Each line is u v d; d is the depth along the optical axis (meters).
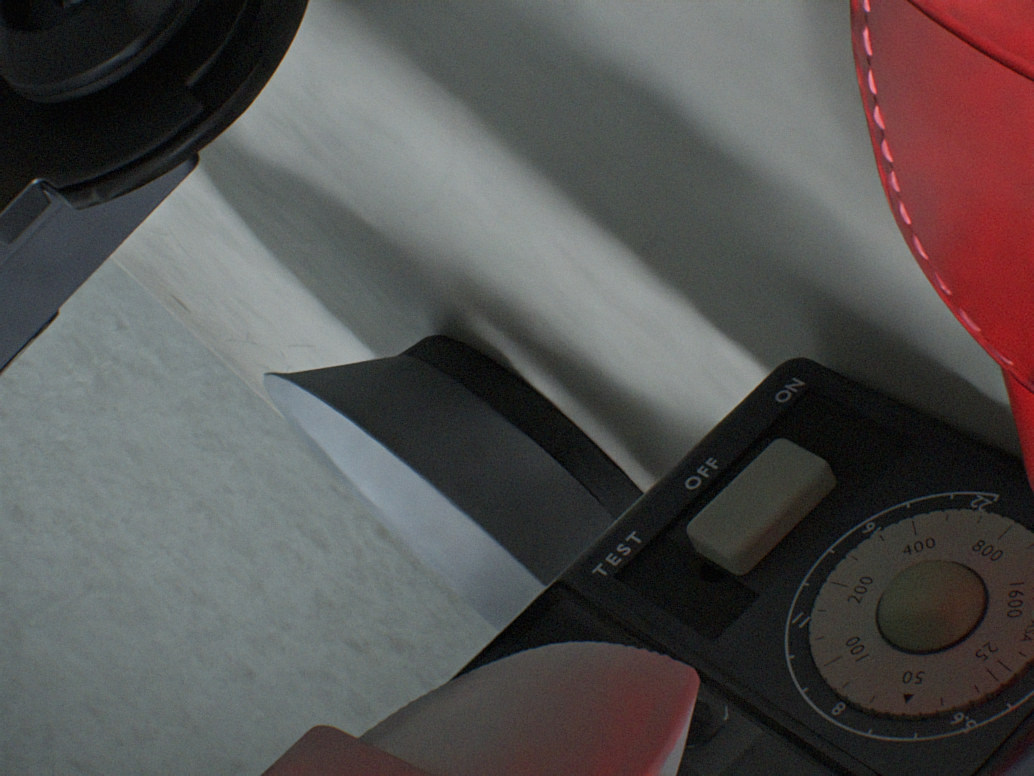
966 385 0.264
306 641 0.754
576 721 0.119
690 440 0.378
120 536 0.747
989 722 0.241
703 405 0.355
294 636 0.753
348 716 0.753
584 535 0.421
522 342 0.410
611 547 0.281
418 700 0.122
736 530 0.271
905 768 0.241
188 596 0.748
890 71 0.156
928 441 0.274
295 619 0.754
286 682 0.751
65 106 0.309
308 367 0.616
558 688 0.123
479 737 0.115
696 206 0.283
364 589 0.760
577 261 0.342
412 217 0.396
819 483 0.274
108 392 0.752
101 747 0.737
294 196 0.454
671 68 0.253
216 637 0.748
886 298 0.261
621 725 0.120
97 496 0.747
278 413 0.739
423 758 0.112
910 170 0.163
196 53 0.303
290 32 0.301
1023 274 0.160
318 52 0.355
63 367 0.750
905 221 0.171
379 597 0.761
